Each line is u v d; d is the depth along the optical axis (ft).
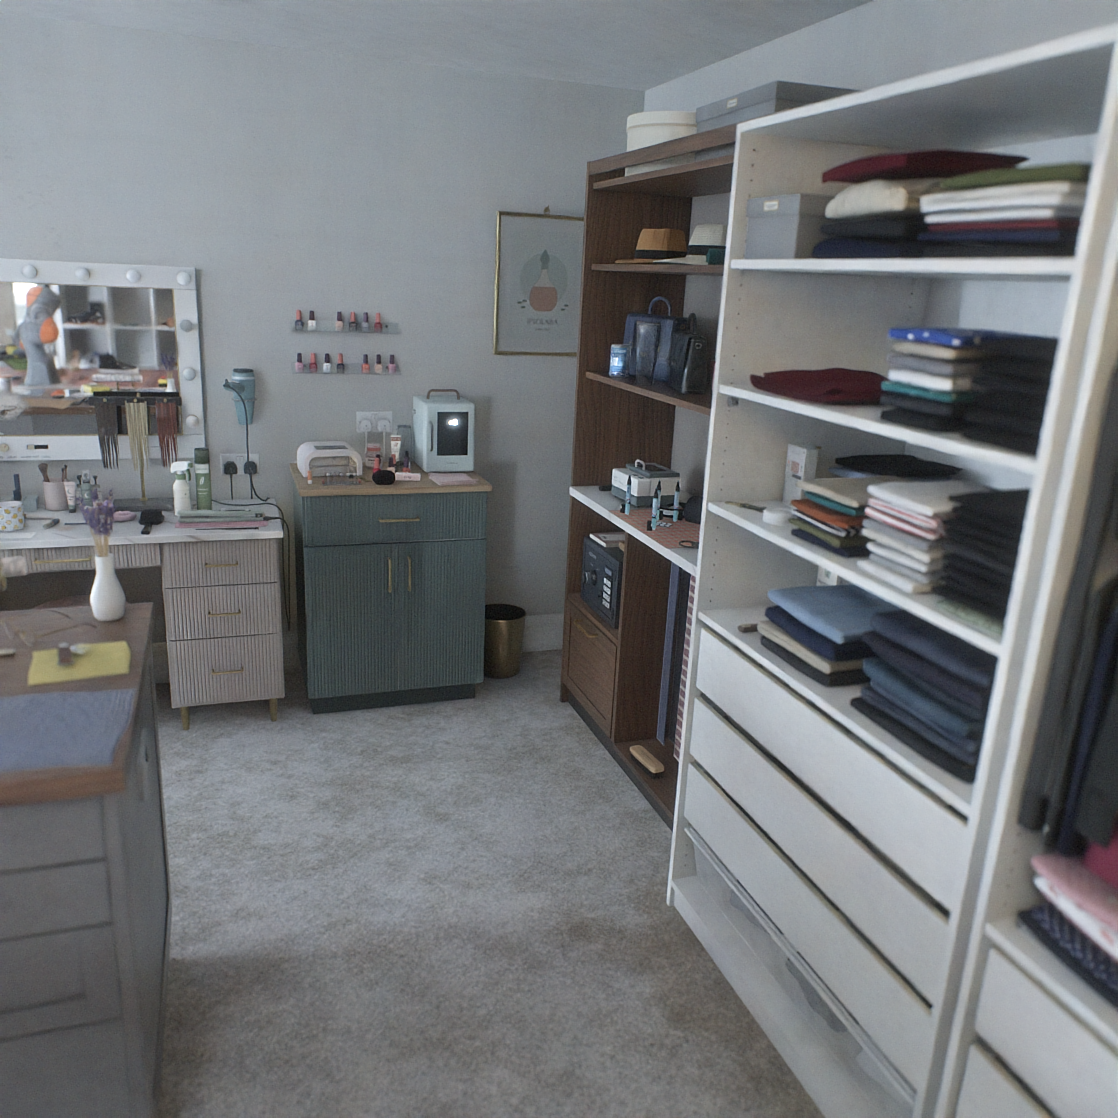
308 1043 6.938
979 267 4.787
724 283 7.158
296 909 8.374
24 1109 5.213
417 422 12.391
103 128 10.779
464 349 12.835
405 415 12.823
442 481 11.590
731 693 7.451
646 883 8.977
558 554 14.155
